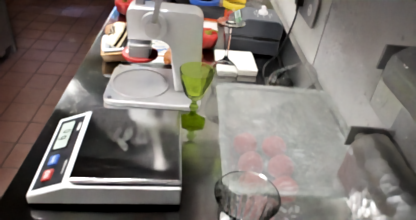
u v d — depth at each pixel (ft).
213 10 5.200
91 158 2.153
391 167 1.583
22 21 11.216
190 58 3.042
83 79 3.331
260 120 3.095
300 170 2.622
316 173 2.614
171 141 2.365
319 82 3.135
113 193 2.082
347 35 2.654
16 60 9.191
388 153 1.655
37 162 2.401
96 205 2.163
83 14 12.245
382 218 1.479
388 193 1.500
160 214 2.160
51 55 9.610
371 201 1.570
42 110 7.583
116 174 2.068
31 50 9.718
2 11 8.723
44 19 11.534
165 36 2.918
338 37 2.810
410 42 1.898
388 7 2.133
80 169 2.070
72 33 10.894
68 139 2.390
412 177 1.539
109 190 2.064
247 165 2.420
